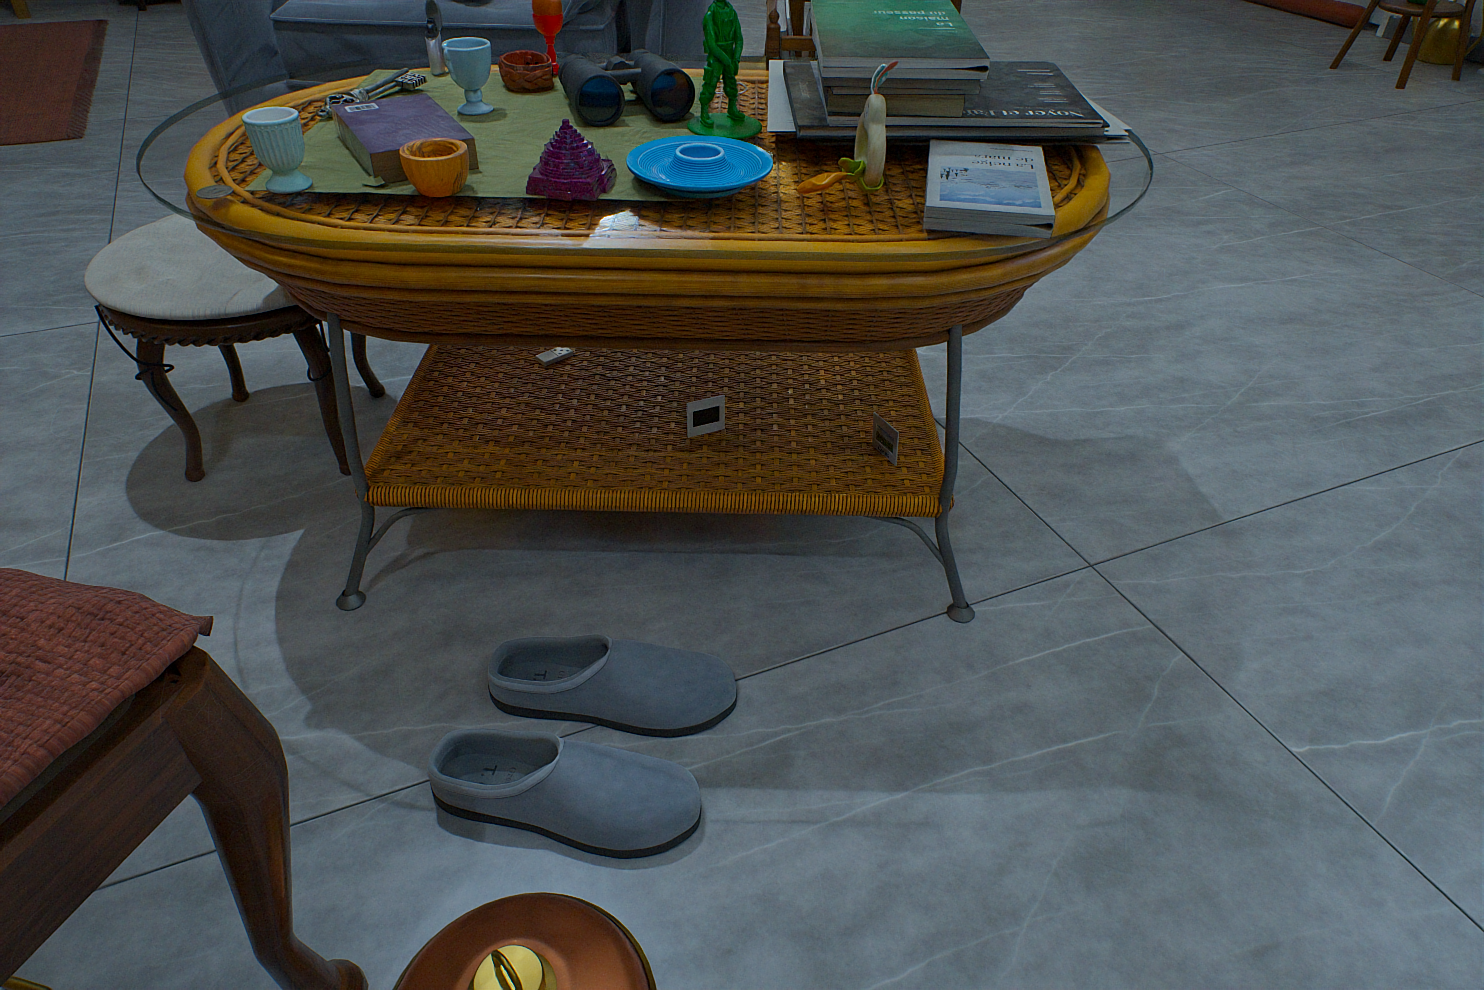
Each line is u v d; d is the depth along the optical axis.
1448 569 1.298
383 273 0.879
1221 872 0.949
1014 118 1.009
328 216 0.926
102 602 0.574
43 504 1.359
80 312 1.792
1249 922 0.910
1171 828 0.985
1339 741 1.074
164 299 1.204
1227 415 1.582
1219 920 0.911
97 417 1.528
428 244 0.868
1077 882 0.937
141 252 1.289
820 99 1.066
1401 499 1.415
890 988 0.856
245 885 0.684
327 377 1.320
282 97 1.177
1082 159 1.072
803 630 1.191
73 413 1.536
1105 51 3.352
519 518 1.351
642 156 0.963
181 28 3.386
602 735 1.063
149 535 1.312
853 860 0.951
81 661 0.550
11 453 1.451
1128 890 0.932
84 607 0.571
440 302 0.922
